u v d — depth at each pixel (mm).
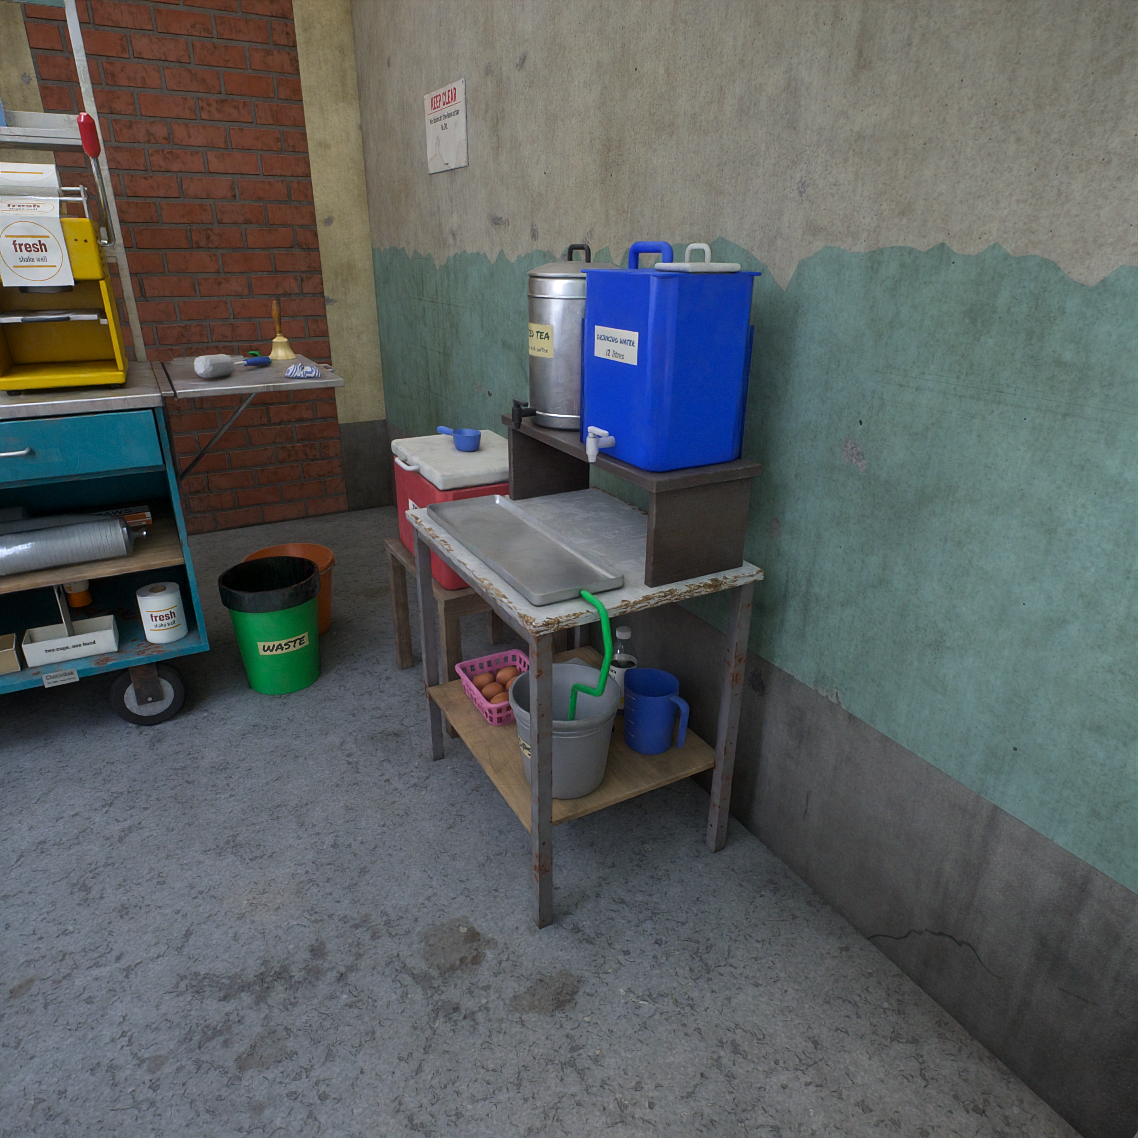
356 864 1569
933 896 1248
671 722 1545
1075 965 1053
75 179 2732
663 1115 1118
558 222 1892
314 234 3157
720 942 1395
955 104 982
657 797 1762
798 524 1361
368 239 3266
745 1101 1136
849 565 1275
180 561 1889
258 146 2959
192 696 2150
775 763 1540
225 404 3219
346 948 1381
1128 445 879
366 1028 1240
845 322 1193
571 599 1242
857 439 1213
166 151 2828
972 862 1170
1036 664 1023
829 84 1140
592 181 1730
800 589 1386
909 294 1087
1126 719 935
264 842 1626
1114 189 845
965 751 1144
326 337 3320
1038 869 1076
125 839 1633
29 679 1807
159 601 1931
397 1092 1147
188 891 1502
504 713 1643
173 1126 1102
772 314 1324
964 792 1160
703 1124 1106
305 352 3299
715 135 1366
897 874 1308
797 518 1360
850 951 1378
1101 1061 1046
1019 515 1006
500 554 1410
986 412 1020
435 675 1796
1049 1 867
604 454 1349
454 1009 1272
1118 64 821
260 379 1906
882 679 1258
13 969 1339
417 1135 1092
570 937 1405
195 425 3192
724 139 1349
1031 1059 1142
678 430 1222
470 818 1695
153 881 1525
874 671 1270
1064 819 1028
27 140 1785
